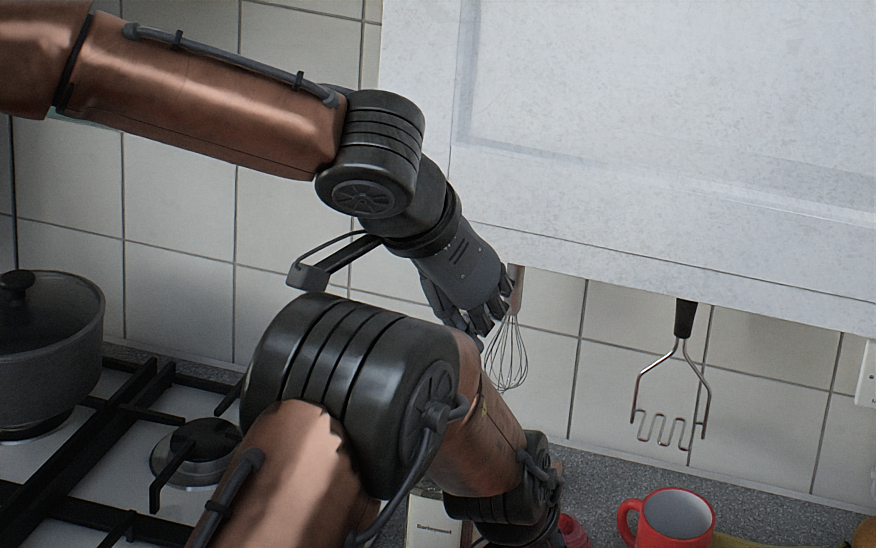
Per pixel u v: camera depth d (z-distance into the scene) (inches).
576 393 58.87
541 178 41.87
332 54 55.96
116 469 54.06
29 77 28.99
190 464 54.09
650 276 42.37
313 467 23.95
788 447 57.61
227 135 30.99
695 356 57.10
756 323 56.02
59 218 61.46
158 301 61.83
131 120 30.52
